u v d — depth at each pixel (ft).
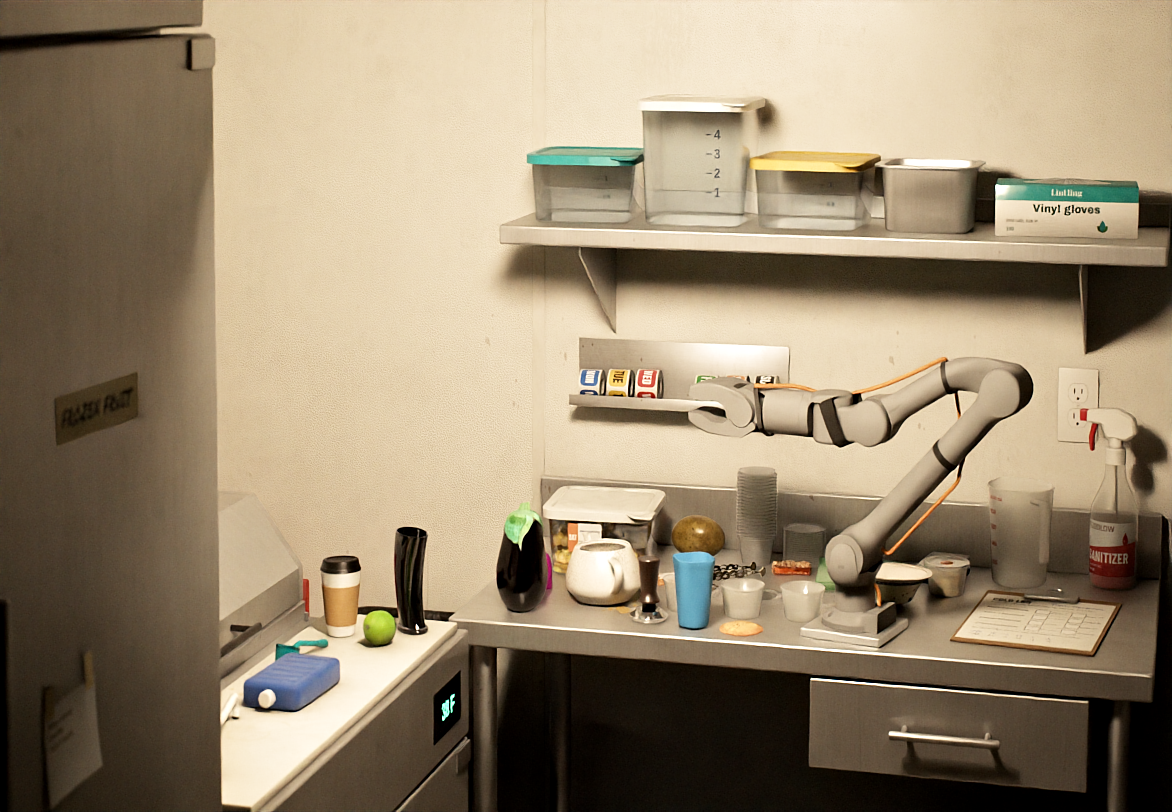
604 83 14.363
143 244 8.779
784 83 14.056
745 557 13.977
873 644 12.302
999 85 13.707
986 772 12.134
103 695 8.556
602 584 12.996
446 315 14.788
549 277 14.577
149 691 8.937
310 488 15.158
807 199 14.044
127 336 8.668
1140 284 13.591
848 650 12.268
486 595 13.313
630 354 14.459
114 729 8.653
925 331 13.962
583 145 14.437
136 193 8.708
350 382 15.011
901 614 12.926
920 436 14.029
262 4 14.934
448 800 12.476
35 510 8.012
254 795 10.064
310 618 12.958
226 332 15.218
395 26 14.701
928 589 13.439
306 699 11.236
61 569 8.209
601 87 14.371
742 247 13.219
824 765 12.370
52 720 8.164
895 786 14.273
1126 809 12.056
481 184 14.643
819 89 14.001
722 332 14.305
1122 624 12.732
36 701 8.056
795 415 12.533
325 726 10.969
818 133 14.027
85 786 8.436
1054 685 11.981
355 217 14.896
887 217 13.234
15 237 7.823
